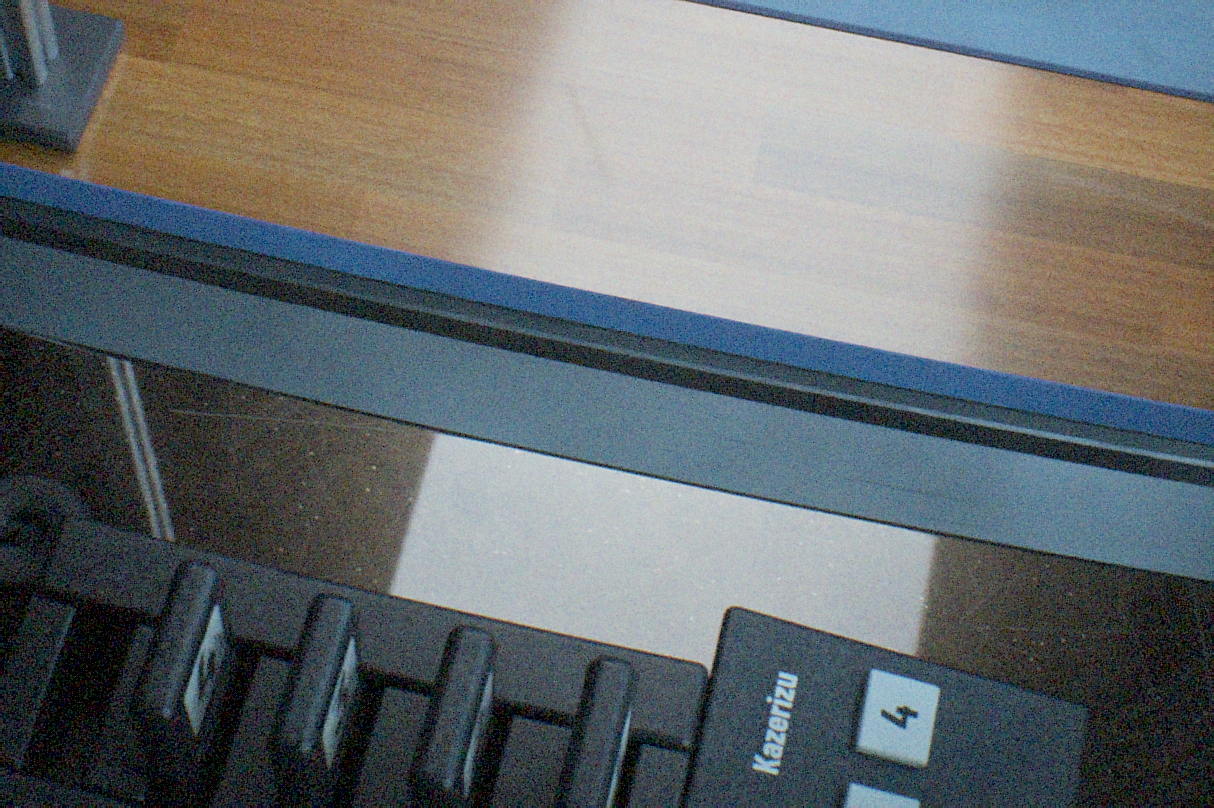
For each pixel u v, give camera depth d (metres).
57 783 0.672
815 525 0.793
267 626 0.708
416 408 1.413
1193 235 0.871
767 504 0.798
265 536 0.784
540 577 0.778
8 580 0.764
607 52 0.920
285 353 1.435
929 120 0.903
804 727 0.704
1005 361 0.834
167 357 1.430
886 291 0.852
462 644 0.635
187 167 0.879
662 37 0.925
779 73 0.916
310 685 0.625
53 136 0.873
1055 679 0.756
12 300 1.451
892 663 0.723
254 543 0.782
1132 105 0.910
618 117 0.900
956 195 0.881
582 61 0.917
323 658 0.631
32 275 1.464
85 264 1.471
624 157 0.888
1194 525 1.371
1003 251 0.865
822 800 0.690
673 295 0.849
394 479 0.800
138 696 0.621
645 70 0.915
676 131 0.896
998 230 0.871
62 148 0.878
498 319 0.904
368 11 0.929
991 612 0.773
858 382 0.890
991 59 0.923
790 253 0.862
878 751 0.700
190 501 0.792
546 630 0.712
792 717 0.705
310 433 0.811
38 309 1.448
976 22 0.934
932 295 0.852
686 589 0.777
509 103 0.903
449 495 0.797
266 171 0.879
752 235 0.867
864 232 0.869
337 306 0.918
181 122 0.892
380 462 0.804
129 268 1.470
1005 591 0.778
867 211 0.875
